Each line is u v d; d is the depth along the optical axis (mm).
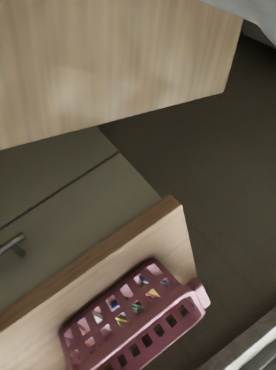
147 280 465
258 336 602
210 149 1012
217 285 771
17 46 319
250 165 944
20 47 321
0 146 375
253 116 1049
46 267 446
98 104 413
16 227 499
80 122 415
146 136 1110
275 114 1032
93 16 341
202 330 723
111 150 546
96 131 583
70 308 454
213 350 695
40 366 517
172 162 1018
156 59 419
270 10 187
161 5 376
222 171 954
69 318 470
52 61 347
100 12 343
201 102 1143
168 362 702
